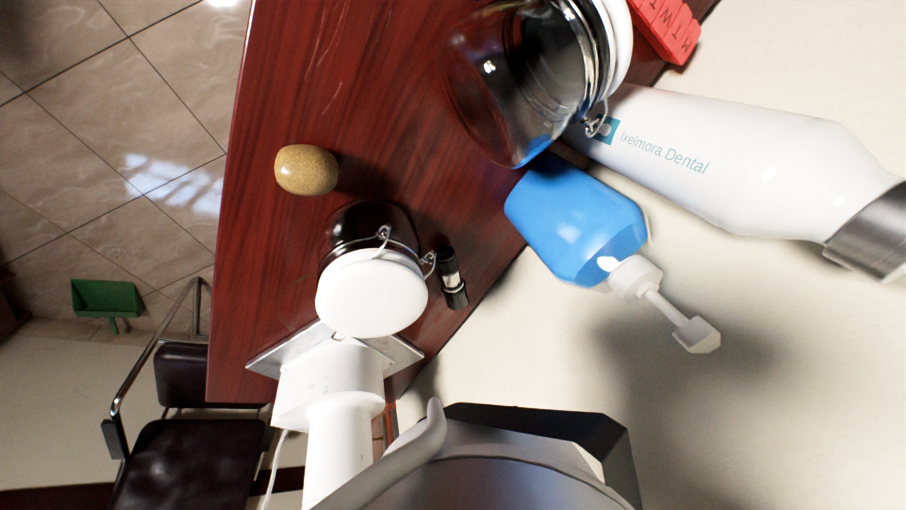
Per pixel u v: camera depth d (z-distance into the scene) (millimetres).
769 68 198
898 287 129
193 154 952
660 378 211
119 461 984
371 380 354
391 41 193
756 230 138
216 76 836
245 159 215
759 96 200
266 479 1173
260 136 208
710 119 149
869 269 103
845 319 141
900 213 93
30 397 974
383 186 264
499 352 376
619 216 198
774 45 198
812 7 183
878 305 133
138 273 1168
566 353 290
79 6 654
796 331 156
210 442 1088
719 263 198
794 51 187
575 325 290
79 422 1001
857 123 154
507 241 355
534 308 345
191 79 822
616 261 220
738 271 188
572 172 249
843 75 163
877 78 150
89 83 752
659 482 192
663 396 206
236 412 1324
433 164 263
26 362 1038
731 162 135
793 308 160
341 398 327
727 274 193
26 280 1043
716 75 230
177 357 952
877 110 148
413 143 245
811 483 135
